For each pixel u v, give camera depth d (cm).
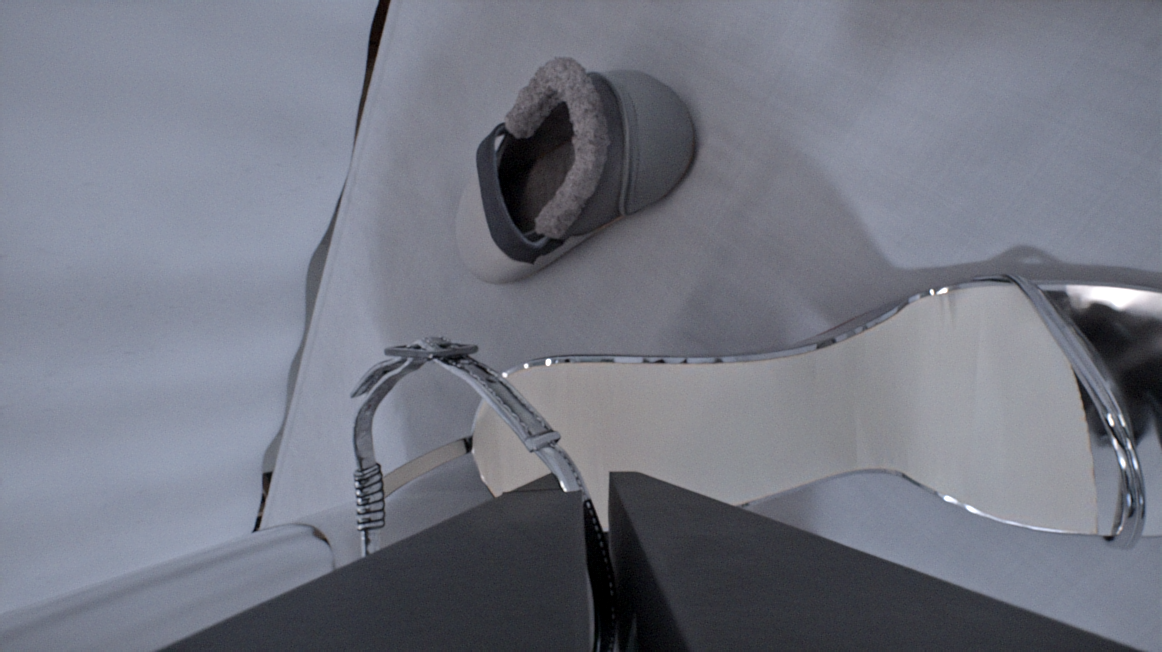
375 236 43.7
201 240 43.4
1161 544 16.9
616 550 8.7
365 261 44.9
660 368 16.3
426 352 9.7
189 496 57.0
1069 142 17.6
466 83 35.6
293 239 47.8
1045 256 18.2
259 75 38.5
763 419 17.1
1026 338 17.9
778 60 23.1
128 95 34.3
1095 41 17.1
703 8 25.1
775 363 17.3
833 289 22.4
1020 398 18.1
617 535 8.5
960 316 18.9
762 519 6.3
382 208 42.8
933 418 19.5
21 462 43.2
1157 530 16.4
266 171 41.8
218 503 59.1
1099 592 17.9
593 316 30.3
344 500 49.9
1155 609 17.1
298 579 19.0
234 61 37.2
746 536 5.5
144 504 54.2
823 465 18.0
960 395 19.1
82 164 35.0
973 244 19.4
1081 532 17.4
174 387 48.7
